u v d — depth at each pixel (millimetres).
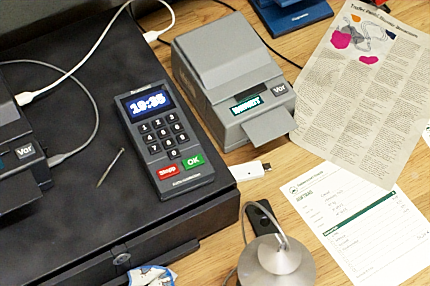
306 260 1083
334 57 1398
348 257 1221
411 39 1419
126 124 1176
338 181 1282
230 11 1443
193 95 1313
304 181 1281
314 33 1423
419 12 1449
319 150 1309
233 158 1299
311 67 1383
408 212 1258
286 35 1420
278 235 1055
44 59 1263
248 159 1299
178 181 1130
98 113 1217
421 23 1437
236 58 1273
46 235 1120
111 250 1120
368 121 1337
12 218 1132
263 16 1423
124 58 1266
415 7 1454
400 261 1219
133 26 1297
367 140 1319
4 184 1078
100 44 1278
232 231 1238
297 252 1043
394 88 1369
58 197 1149
